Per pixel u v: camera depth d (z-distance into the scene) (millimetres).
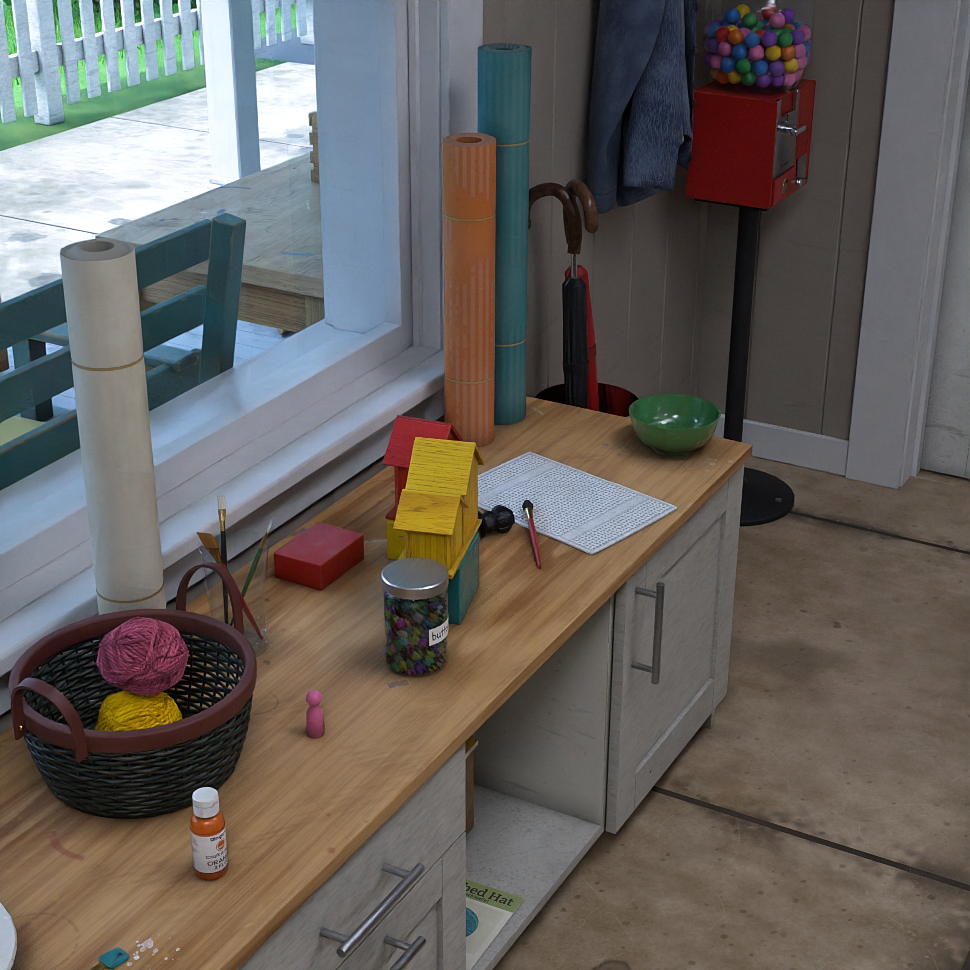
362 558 2446
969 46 3598
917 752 3003
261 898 1775
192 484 2464
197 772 1888
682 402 2843
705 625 2871
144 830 1878
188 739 1844
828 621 3414
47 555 2239
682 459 2767
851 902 2636
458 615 2277
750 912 2614
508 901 2496
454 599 2268
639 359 3775
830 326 3918
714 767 2958
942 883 2679
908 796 2885
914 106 3610
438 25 2722
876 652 3308
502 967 2500
